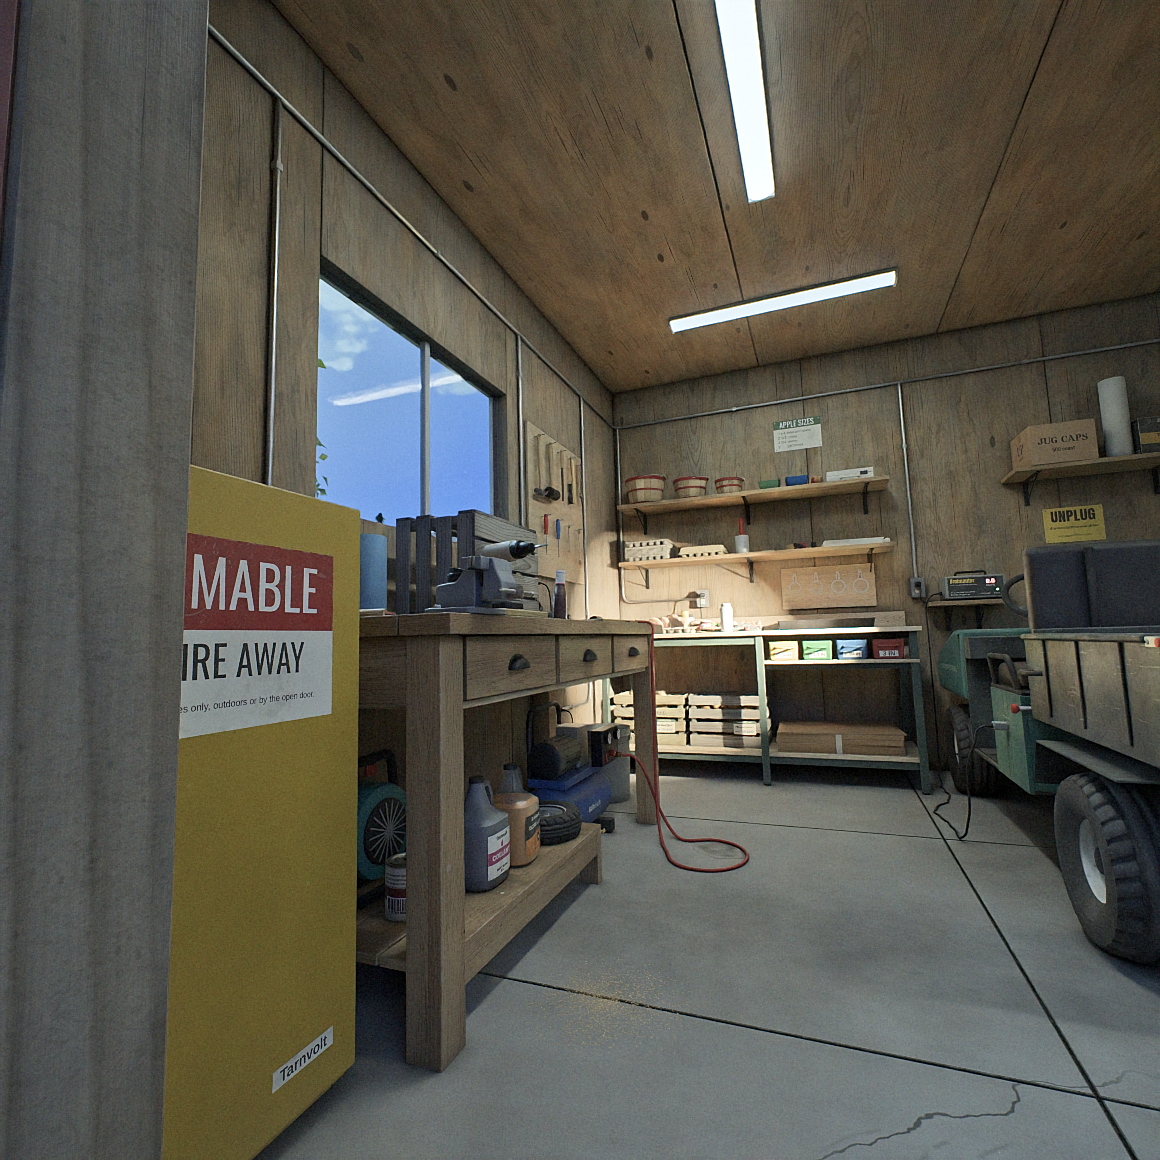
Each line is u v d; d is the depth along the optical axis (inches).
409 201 91.90
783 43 75.71
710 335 148.53
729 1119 41.34
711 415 170.34
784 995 55.37
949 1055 46.95
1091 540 135.64
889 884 79.05
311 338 71.68
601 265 119.55
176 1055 33.00
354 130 81.25
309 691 43.11
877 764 125.83
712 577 166.27
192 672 35.22
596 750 100.93
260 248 65.68
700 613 166.63
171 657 8.51
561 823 76.29
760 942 65.05
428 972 47.77
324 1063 42.23
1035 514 139.96
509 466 116.83
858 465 154.96
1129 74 81.31
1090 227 112.29
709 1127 40.71
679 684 167.06
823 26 73.73
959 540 145.17
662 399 176.14
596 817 100.69
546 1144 39.70
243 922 37.21
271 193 67.56
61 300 7.52
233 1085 35.92
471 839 62.27
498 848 63.44
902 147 92.50
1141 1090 42.88
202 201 59.57
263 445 64.37
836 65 78.84
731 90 80.63
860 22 73.37
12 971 6.66
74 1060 7.13
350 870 45.66
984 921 68.32
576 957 63.03
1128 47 77.50
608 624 85.15
